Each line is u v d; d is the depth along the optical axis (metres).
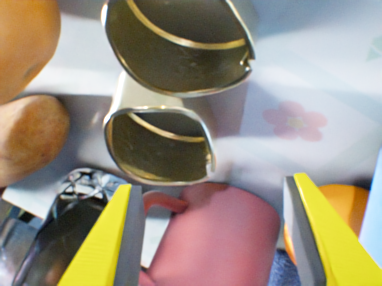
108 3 0.220
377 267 0.075
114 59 0.300
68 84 0.334
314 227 0.089
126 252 0.090
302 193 0.100
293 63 0.260
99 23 0.280
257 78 0.277
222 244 0.343
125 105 0.282
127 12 0.251
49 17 0.244
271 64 0.266
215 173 0.364
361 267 0.076
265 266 0.355
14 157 0.331
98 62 0.307
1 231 1.022
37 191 0.484
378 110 0.267
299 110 0.287
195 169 0.317
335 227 0.087
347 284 0.072
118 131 0.314
